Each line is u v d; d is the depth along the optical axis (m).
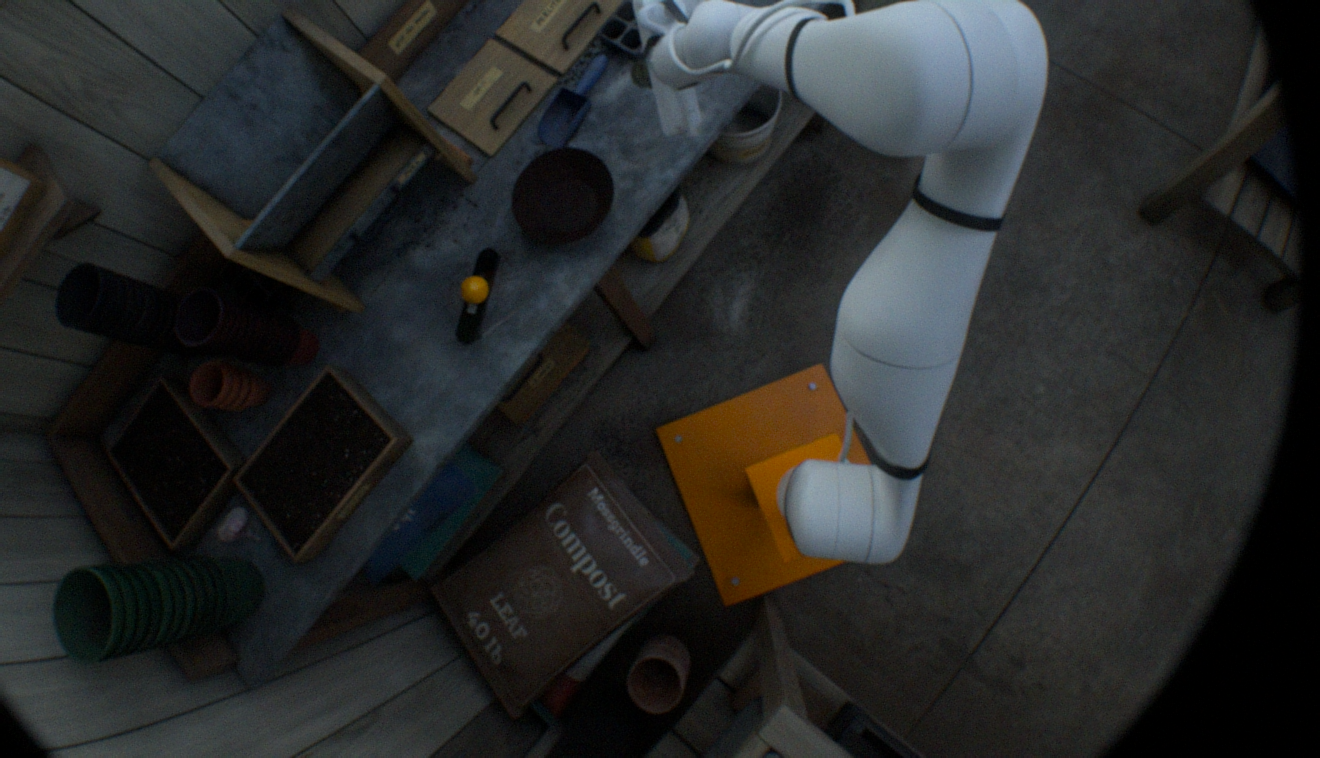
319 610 0.980
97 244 1.009
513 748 1.336
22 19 0.733
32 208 0.780
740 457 1.680
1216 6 1.715
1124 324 1.546
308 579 0.992
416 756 1.111
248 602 0.955
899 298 0.421
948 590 1.470
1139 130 1.681
